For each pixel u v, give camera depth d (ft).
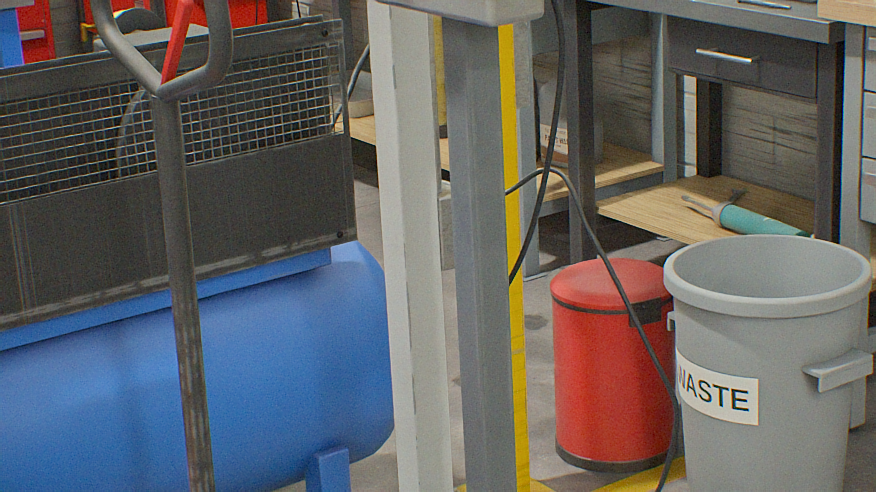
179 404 8.500
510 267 9.675
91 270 8.156
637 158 14.988
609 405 10.366
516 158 9.507
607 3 12.423
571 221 13.647
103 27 6.908
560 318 10.409
